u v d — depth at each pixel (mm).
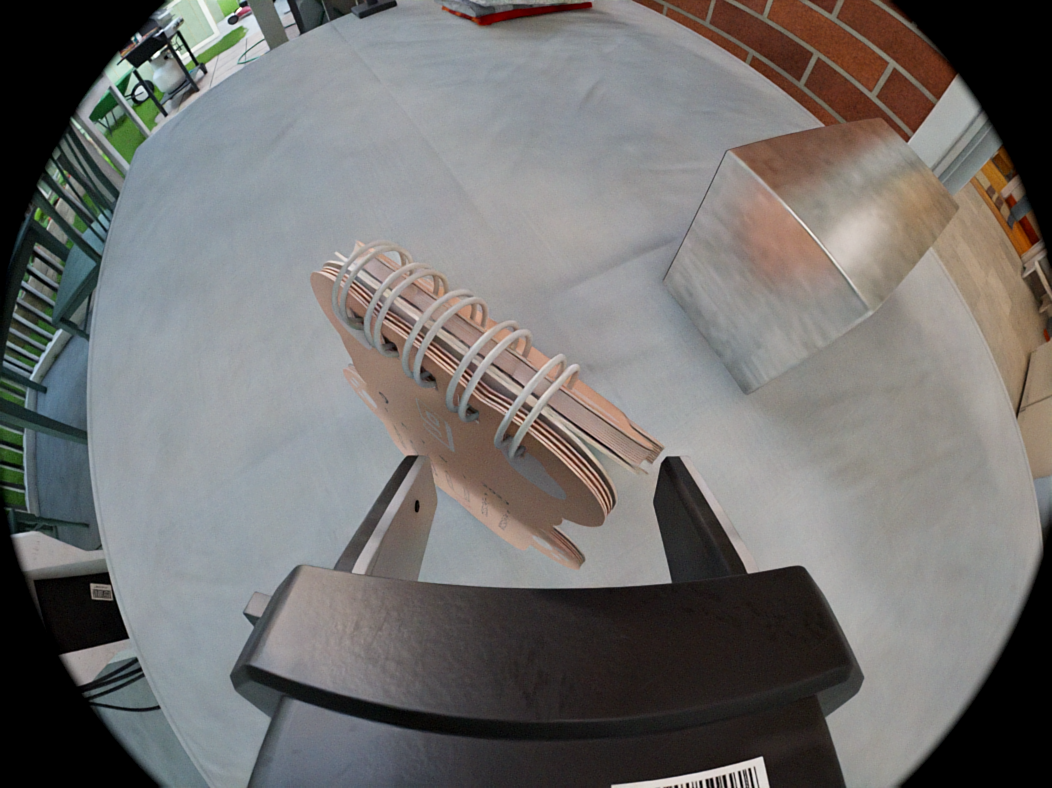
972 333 194
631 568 162
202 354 197
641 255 207
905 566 150
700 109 252
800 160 109
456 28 307
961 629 128
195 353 198
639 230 212
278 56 331
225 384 191
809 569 157
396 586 56
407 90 265
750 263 132
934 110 189
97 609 182
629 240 210
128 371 197
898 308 199
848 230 100
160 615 149
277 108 277
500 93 256
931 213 107
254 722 134
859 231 100
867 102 279
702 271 163
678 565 94
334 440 181
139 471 176
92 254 655
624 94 255
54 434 635
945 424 174
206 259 220
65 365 1109
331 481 175
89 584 188
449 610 52
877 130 125
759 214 114
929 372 185
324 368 192
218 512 170
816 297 110
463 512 171
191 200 245
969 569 141
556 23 305
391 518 88
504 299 200
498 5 285
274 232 222
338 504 172
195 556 162
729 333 169
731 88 267
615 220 214
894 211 105
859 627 144
